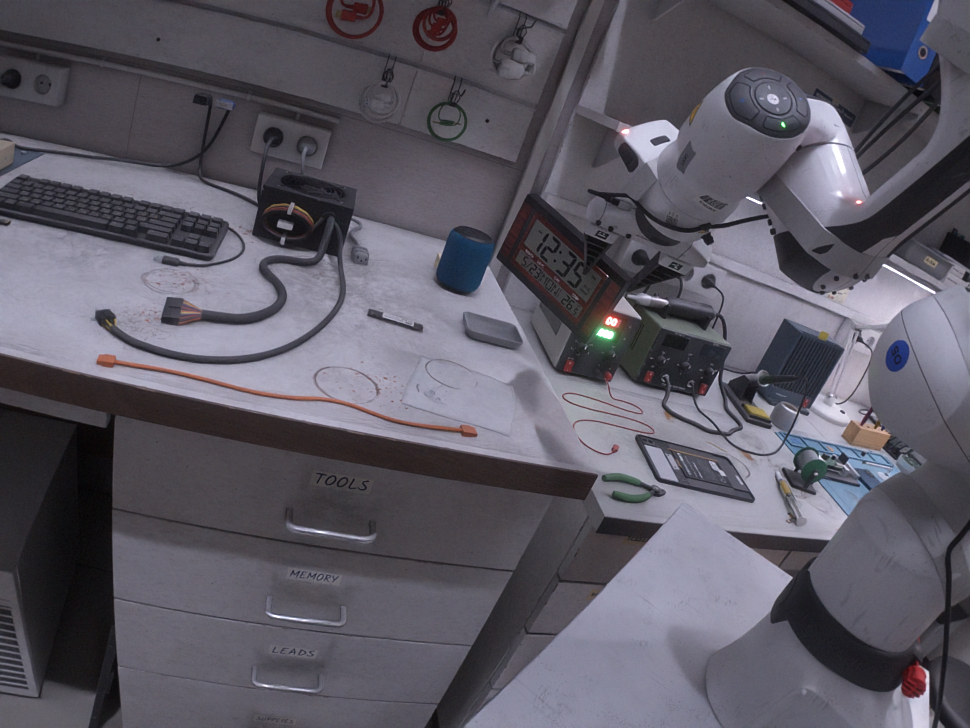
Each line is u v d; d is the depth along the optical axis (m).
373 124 1.180
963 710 1.056
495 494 0.749
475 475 0.670
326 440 0.615
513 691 0.440
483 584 0.827
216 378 0.610
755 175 0.472
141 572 0.717
